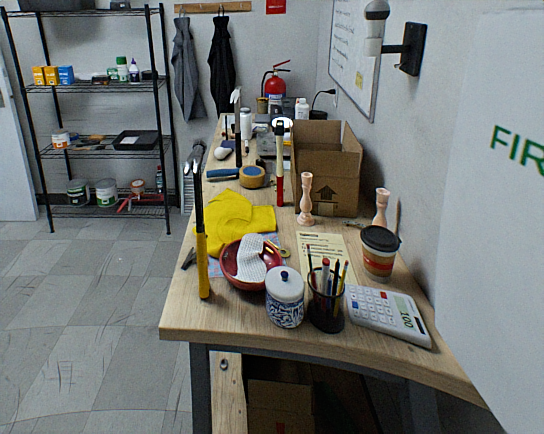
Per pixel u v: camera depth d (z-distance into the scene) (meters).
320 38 2.229
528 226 0.376
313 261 1.009
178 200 2.788
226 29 2.274
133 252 2.359
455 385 0.778
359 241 1.084
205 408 0.960
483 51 0.418
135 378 1.654
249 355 1.446
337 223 1.165
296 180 1.175
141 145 2.365
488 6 0.666
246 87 2.466
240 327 0.831
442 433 0.994
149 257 2.308
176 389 1.604
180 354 1.723
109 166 2.792
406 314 0.845
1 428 1.616
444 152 0.790
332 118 1.881
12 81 2.649
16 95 2.682
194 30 2.381
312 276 0.799
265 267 0.951
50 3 2.148
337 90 1.745
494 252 0.420
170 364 1.688
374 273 0.934
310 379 1.158
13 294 2.133
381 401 1.374
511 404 0.459
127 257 2.320
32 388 1.693
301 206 1.150
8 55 2.588
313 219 1.175
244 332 0.820
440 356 0.798
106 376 1.676
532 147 0.362
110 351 1.765
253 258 0.976
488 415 0.804
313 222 1.161
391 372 0.794
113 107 2.628
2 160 2.609
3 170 2.635
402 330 0.813
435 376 0.780
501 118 0.393
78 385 1.665
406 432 0.928
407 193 0.976
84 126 2.704
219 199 1.290
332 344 0.798
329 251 1.044
